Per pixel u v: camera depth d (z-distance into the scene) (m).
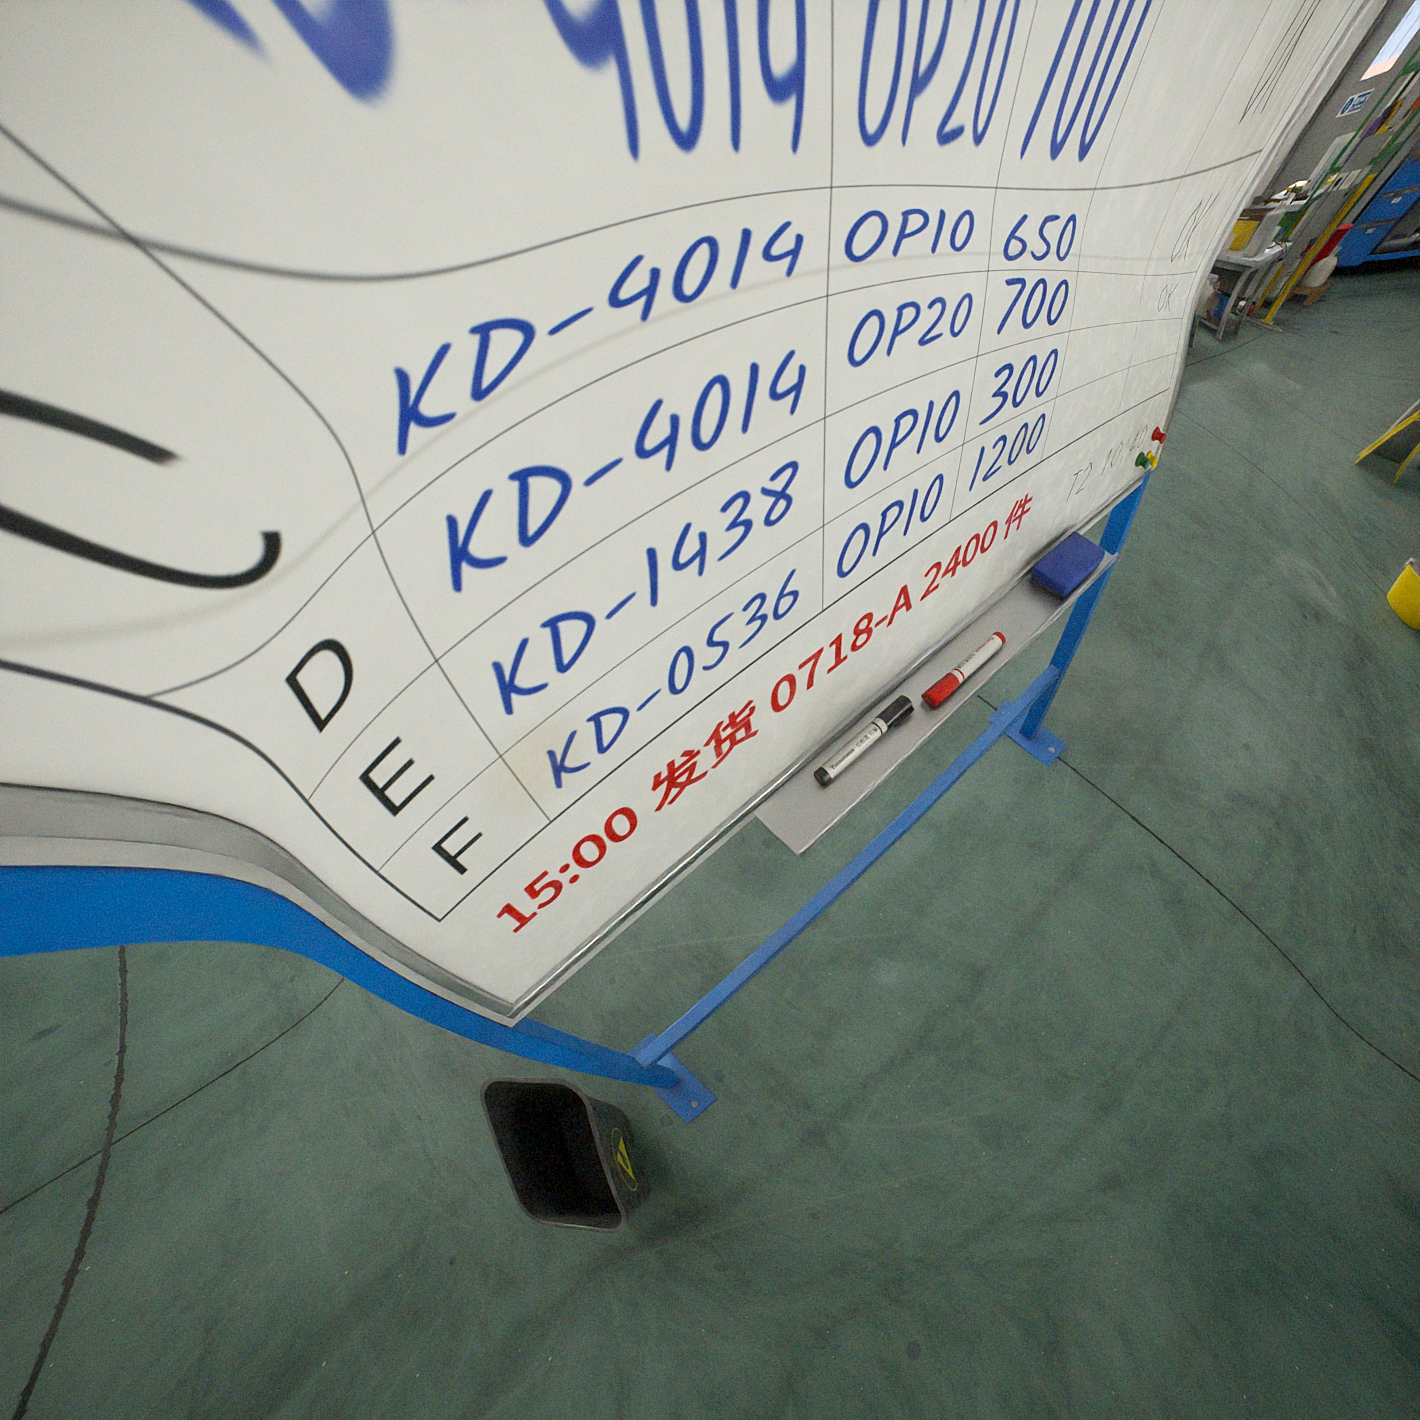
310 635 0.184
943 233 0.289
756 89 0.163
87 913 0.187
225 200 0.115
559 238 0.153
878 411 0.394
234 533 0.138
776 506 0.388
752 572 0.415
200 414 0.124
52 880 0.175
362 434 0.151
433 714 0.282
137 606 0.136
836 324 0.309
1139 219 0.402
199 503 0.131
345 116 0.118
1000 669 0.733
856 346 0.334
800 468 0.380
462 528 0.233
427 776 0.301
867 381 0.365
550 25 0.130
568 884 0.480
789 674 0.539
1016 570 0.795
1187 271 0.557
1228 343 4.670
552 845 0.433
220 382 0.123
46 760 0.147
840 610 0.533
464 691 0.292
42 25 0.106
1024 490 0.652
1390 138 5.366
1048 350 0.486
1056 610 0.777
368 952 0.335
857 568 0.510
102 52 0.108
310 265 0.122
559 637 0.324
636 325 0.225
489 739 0.326
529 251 0.149
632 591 0.345
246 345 0.123
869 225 0.252
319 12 0.115
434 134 0.125
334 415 0.139
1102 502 0.896
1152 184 0.382
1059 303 0.437
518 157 0.134
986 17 0.210
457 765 0.316
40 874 0.173
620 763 0.438
